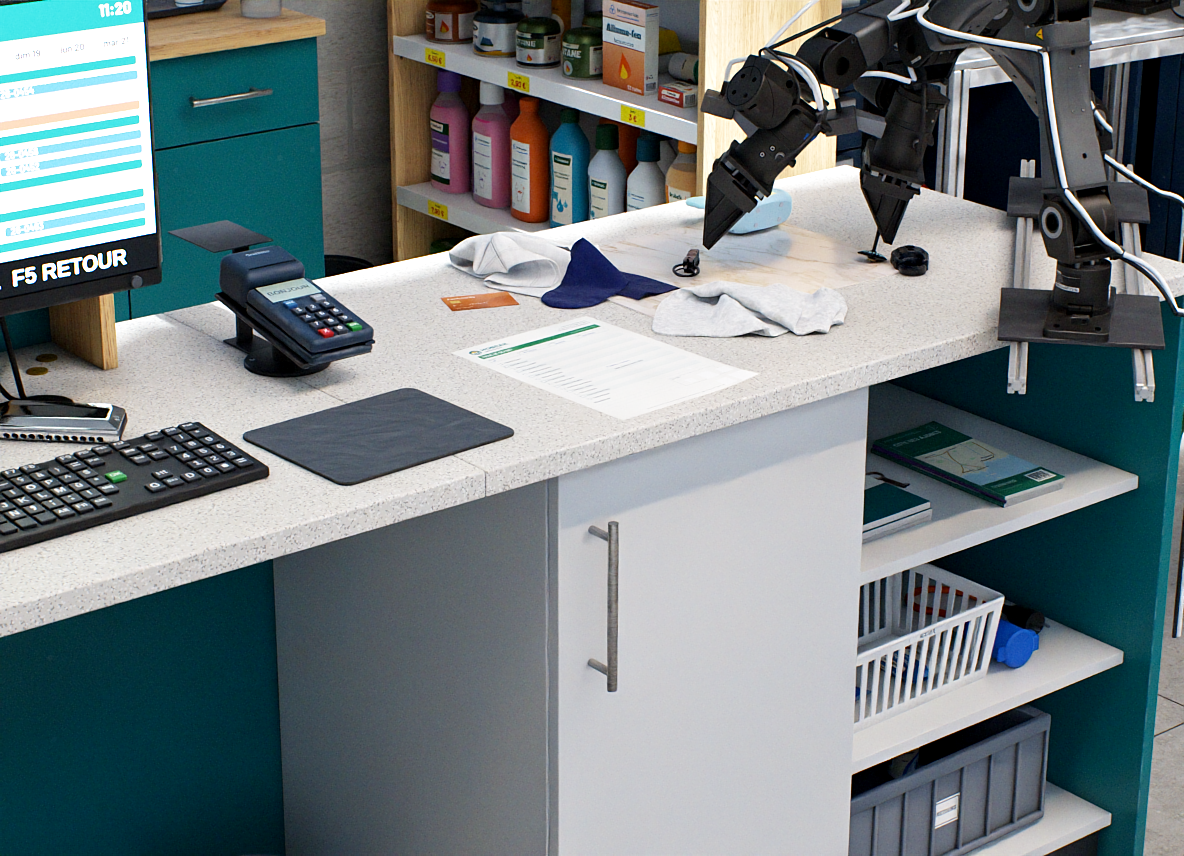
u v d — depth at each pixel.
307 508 2.513
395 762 3.125
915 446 3.469
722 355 2.954
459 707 2.980
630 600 2.845
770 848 3.116
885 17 3.166
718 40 4.512
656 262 3.294
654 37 4.758
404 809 3.133
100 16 2.612
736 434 2.879
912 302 3.147
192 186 4.786
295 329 2.810
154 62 4.662
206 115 4.763
